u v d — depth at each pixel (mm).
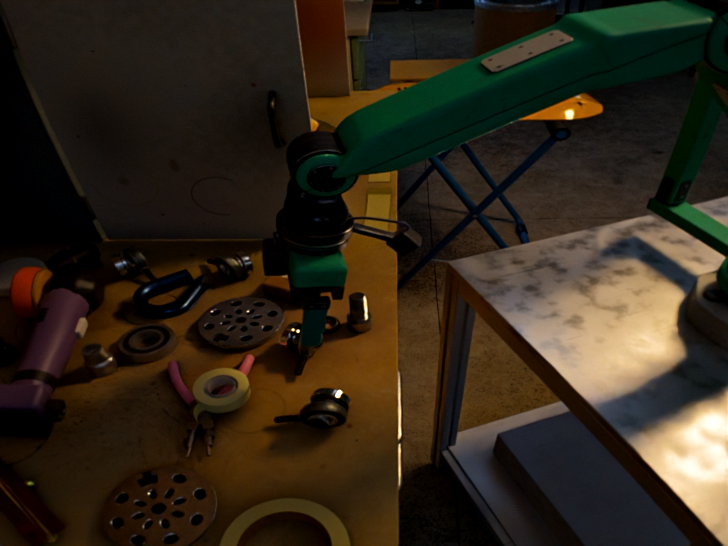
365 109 494
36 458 592
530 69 433
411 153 471
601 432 703
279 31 649
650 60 435
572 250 954
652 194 2533
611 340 787
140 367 692
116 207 856
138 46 666
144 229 888
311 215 513
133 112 734
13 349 696
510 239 2298
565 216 2417
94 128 753
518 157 2856
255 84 699
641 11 450
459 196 1664
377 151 464
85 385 672
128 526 516
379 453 586
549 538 1191
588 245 963
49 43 662
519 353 828
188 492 544
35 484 563
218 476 571
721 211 1033
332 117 1274
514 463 1268
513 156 2867
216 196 833
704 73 517
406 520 1382
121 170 804
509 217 2427
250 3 625
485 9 3019
